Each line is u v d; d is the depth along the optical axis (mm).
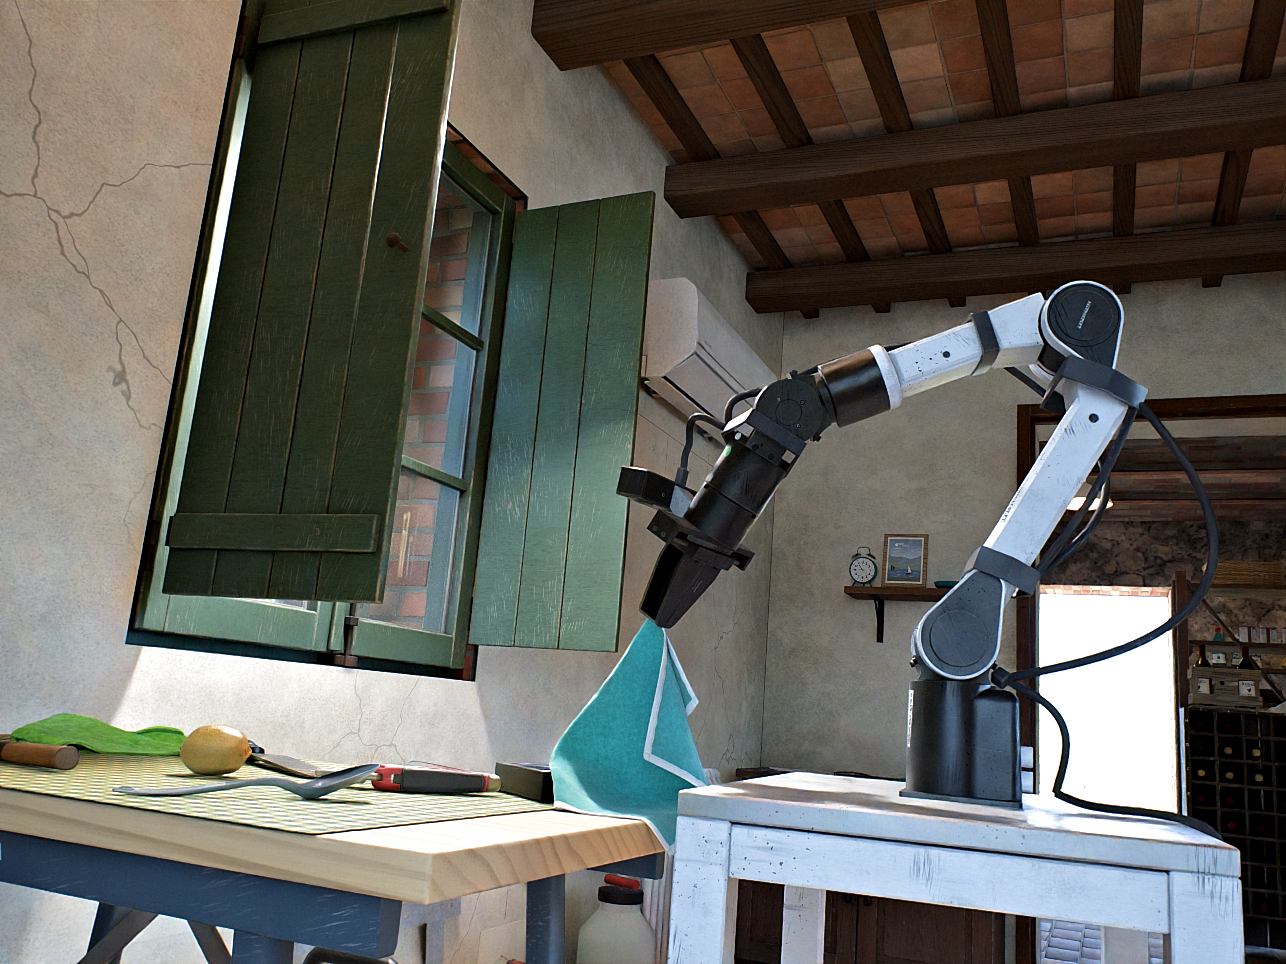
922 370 900
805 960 1018
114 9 1453
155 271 1509
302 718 1771
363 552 1389
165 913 677
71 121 1390
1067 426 864
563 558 2165
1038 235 3651
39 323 1343
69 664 1375
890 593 3833
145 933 1476
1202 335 3803
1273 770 4966
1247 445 5940
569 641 2115
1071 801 808
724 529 921
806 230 3756
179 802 704
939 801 790
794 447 894
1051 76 2780
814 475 4263
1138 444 6136
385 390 1437
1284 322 3706
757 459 913
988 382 4071
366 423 1436
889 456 4158
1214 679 5358
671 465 3295
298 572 1421
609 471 2165
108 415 1434
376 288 1484
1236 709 5136
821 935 1034
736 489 916
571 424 2231
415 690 2060
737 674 3848
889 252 3875
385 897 582
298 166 1594
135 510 1472
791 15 2377
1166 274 3509
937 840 634
